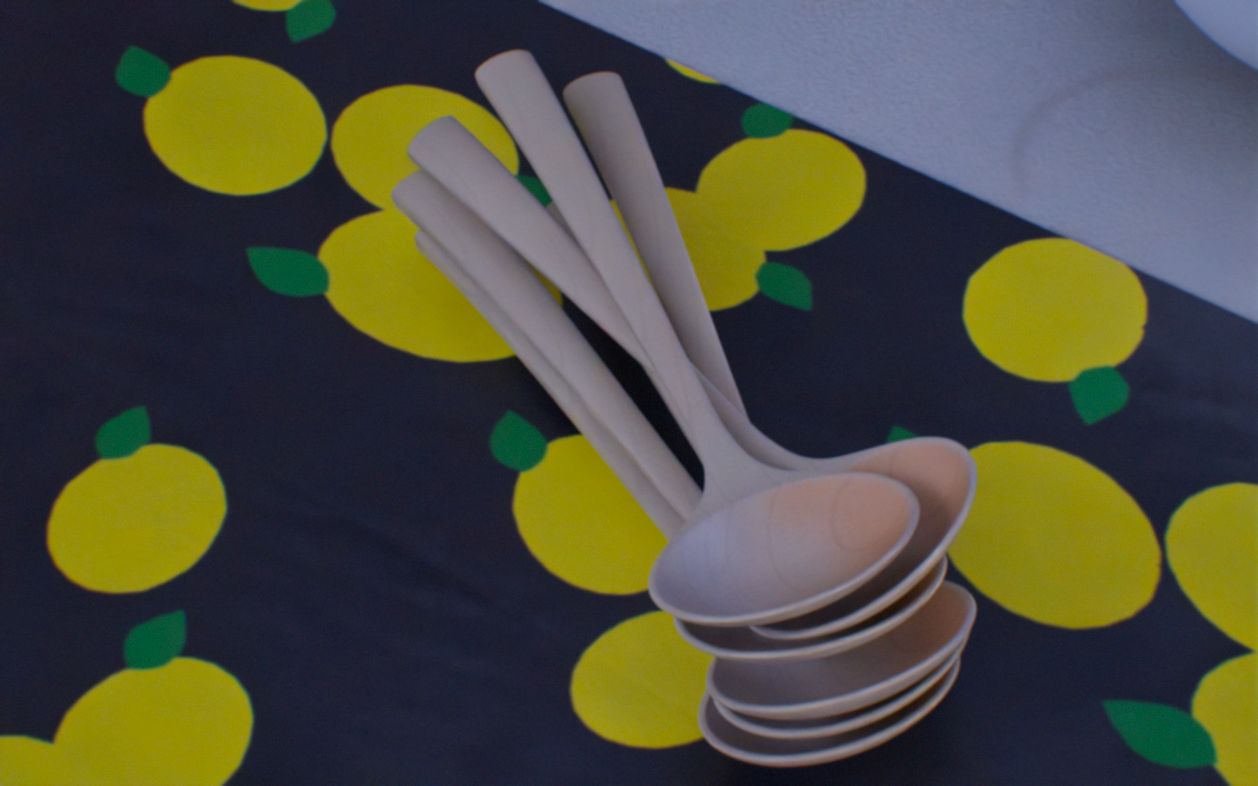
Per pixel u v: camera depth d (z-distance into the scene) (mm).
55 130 680
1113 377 606
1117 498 583
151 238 652
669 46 689
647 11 699
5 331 635
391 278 639
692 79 678
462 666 564
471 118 674
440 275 639
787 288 629
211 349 627
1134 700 549
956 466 529
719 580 530
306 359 623
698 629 529
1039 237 635
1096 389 604
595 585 576
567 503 591
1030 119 664
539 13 698
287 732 556
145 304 638
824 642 526
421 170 630
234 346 627
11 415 617
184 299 638
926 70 678
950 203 644
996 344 614
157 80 690
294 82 686
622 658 563
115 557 588
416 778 546
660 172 657
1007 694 551
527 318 599
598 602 573
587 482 594
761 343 619
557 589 576
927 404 604
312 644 570
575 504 591
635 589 574
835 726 521
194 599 580
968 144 660
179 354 627
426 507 592
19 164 672
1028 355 611
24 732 559
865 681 530
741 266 635
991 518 581
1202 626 560
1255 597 564
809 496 537
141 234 653
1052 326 617
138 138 676
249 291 639
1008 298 623
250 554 587
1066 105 667
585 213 590
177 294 640
